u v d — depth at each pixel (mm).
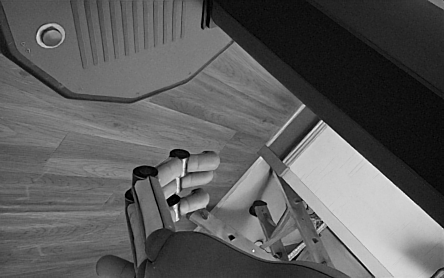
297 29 653
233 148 1966
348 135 653
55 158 1256
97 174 1442
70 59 729
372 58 558
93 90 813
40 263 1622
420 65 504
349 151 1958
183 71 939
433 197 566
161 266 176
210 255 169
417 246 1749
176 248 175
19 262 1528
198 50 921
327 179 1995
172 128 1526
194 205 277
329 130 2025
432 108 514
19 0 603
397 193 1821
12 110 1038
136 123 1375
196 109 1536
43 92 1058
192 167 259
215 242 175
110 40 753
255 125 1938
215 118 1667
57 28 670
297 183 2059
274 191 2837
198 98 1494
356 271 4325
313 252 2065
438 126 517
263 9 701
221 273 164
